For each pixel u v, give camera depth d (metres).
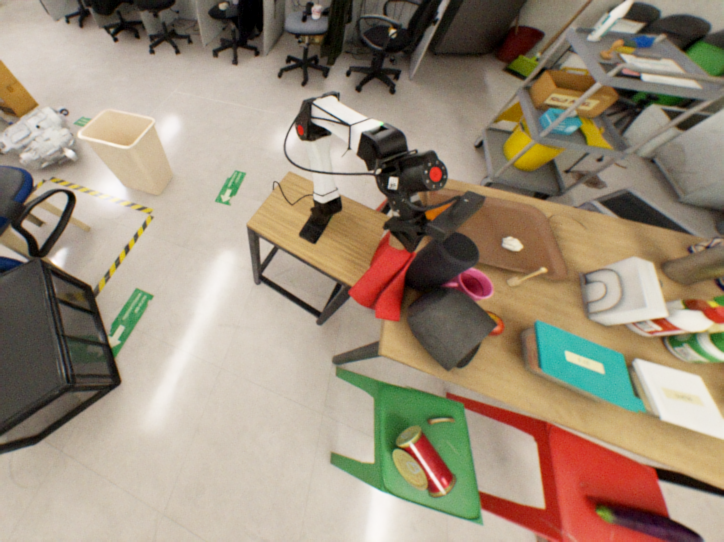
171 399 1.185
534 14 2.764
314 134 0.689
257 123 2.340
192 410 1.161
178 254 1.603
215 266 1.555
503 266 0.743
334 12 2.191
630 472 0.718
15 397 0.856
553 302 0.705
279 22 3.172
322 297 1.441
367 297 0.760
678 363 0.621
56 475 1.047
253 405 1.169
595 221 0.851
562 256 0.759
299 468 1.049
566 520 0.669
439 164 0.432
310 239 0.871
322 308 1.407
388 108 2.444
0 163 2.087
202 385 1.214
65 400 0.989
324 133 0.714
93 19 3.793
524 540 0.934
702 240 0.807
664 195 1.815
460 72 2.801
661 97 2.108
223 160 2.073
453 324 0.537
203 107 2.493
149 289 1.480
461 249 0.571
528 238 0.815
